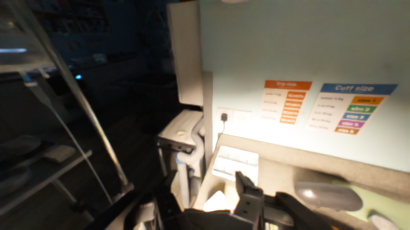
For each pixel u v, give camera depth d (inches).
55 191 67.69
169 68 150.01
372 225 20.52
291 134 26.10
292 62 20.82
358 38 17.86
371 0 16.49
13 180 29.08
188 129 46.82
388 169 23.23
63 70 13.60
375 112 20.58
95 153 85.34
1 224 59.92
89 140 95.98
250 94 25.18
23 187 27.75
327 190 21.04
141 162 76.99
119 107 135.28
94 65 124.06
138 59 174.97
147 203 4.44
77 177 72.53
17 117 93.82
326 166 26.01
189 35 26.66
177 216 3.02
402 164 22.81
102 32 141.07
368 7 16.72
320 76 20.54
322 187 21.32
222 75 25.35
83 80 121.99
